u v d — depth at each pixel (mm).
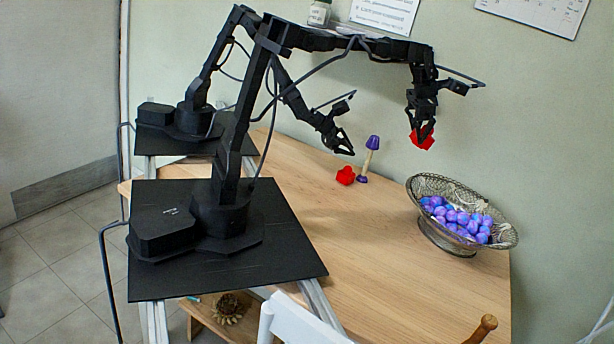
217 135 1109
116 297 1338
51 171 1616
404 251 854
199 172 972
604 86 810
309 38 557
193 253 644
